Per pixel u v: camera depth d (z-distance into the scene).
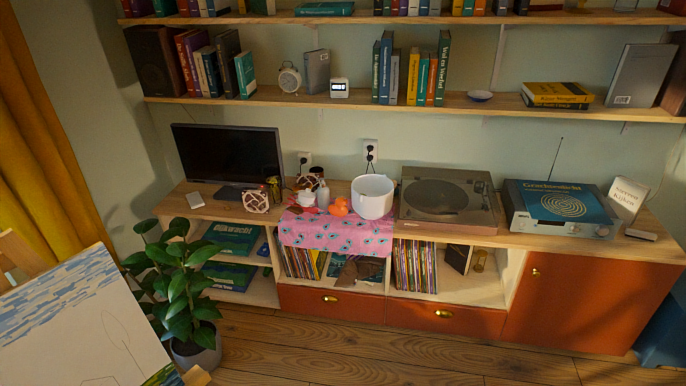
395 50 1.543
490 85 1.658
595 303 1.699
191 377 1.104
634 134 1.672
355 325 2.156
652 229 1.648
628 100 1.449
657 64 1.367
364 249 1.755
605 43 1.497
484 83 1.670
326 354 2.010
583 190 1.704
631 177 1.785
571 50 1.533
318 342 2.072
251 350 2.044
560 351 1.979
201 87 1.702
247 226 2.204
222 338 2.112
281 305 2.132
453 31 1.575
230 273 2.257
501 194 1.853
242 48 1.783
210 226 2.215
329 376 1.907
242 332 2.141
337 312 2.074
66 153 1.382
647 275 1.562
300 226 1.755
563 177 1.849
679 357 1.790
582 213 1.561
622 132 1.666
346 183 2.044
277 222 1.778
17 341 0.773
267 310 2.265
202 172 1.948
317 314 2.117
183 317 1.672
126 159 1.932
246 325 2.180
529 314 1.813
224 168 1.906
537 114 1.469
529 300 1.762
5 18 1.127
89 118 1.686
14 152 1.166
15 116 1.192
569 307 1.741
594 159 1.770
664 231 1.635
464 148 1.860
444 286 1.964
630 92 1.431
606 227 1.539
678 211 1.836
